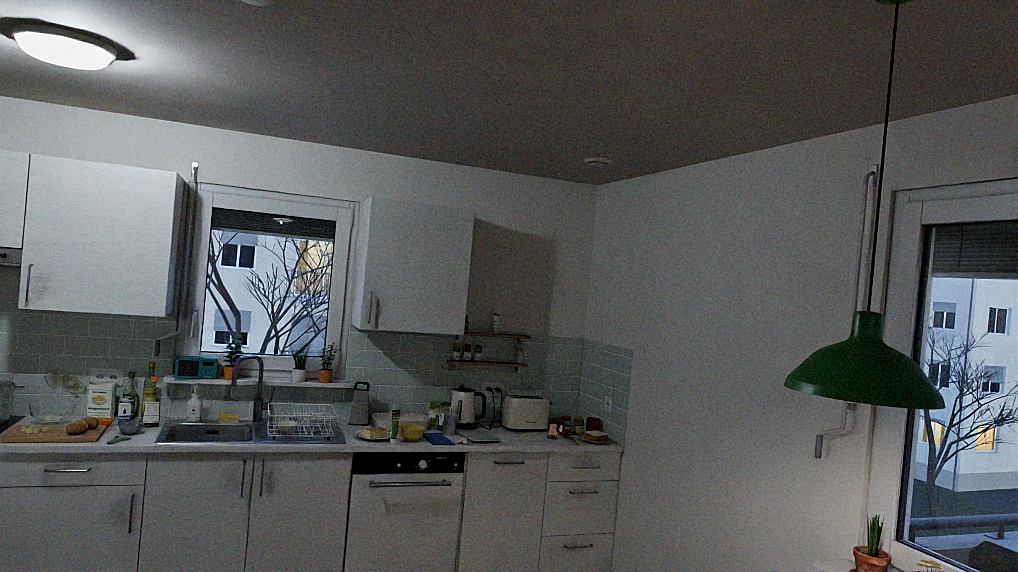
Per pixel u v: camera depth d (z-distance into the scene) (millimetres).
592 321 4363
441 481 3541
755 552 2847
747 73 2035
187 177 3611
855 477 2418
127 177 3206
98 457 2989
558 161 3726
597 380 4230
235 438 3574
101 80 2830
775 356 2831
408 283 3687
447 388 4145
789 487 2701
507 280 4256
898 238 2357
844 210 2559
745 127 2657
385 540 3452
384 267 3639
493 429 4015
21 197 3065
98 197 3169
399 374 4039
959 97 2079
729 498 3023
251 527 3220
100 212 3174
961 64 1813
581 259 4427
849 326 2495
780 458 2759
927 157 2257
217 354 3696
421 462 3474
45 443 2937
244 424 3590
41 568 2931
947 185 2198
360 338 3952
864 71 1930
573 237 4401
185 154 3603
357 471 3386
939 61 1806
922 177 2268
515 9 1714
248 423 3613
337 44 2106
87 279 3166
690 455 3308
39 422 3268
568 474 3784
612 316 4128
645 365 3744
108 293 3198
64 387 3450
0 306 3344
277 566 3267
